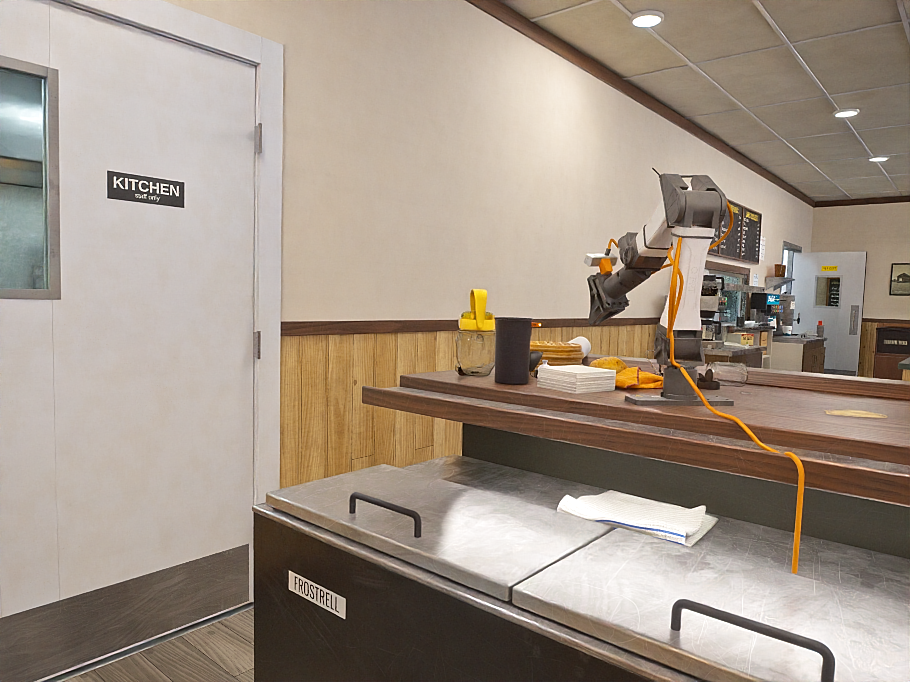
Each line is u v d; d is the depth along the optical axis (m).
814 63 4.219
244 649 2.242
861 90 4.697
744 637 0.729
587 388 1.347
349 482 1.302
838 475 0.852
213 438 2.391
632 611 0.787
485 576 0.879
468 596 0.878
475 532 1.042
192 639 2.295
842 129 5.749
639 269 1.451
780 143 6.324
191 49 2.220
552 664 0.796
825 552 1.064
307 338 2.686
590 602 0.808
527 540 1.013
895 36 3.747
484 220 3.542
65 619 2.034
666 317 1.234
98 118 2.008
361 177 2.848
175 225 2.224
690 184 1.250
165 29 2.125
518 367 1.441
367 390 1.461
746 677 0.655
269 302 2.510
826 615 0.786
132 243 2.117
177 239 2.233
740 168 6.877
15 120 3.678
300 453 2.700
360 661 1.039
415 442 3.241
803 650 0.703
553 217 4.081
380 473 1.375
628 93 4.713
